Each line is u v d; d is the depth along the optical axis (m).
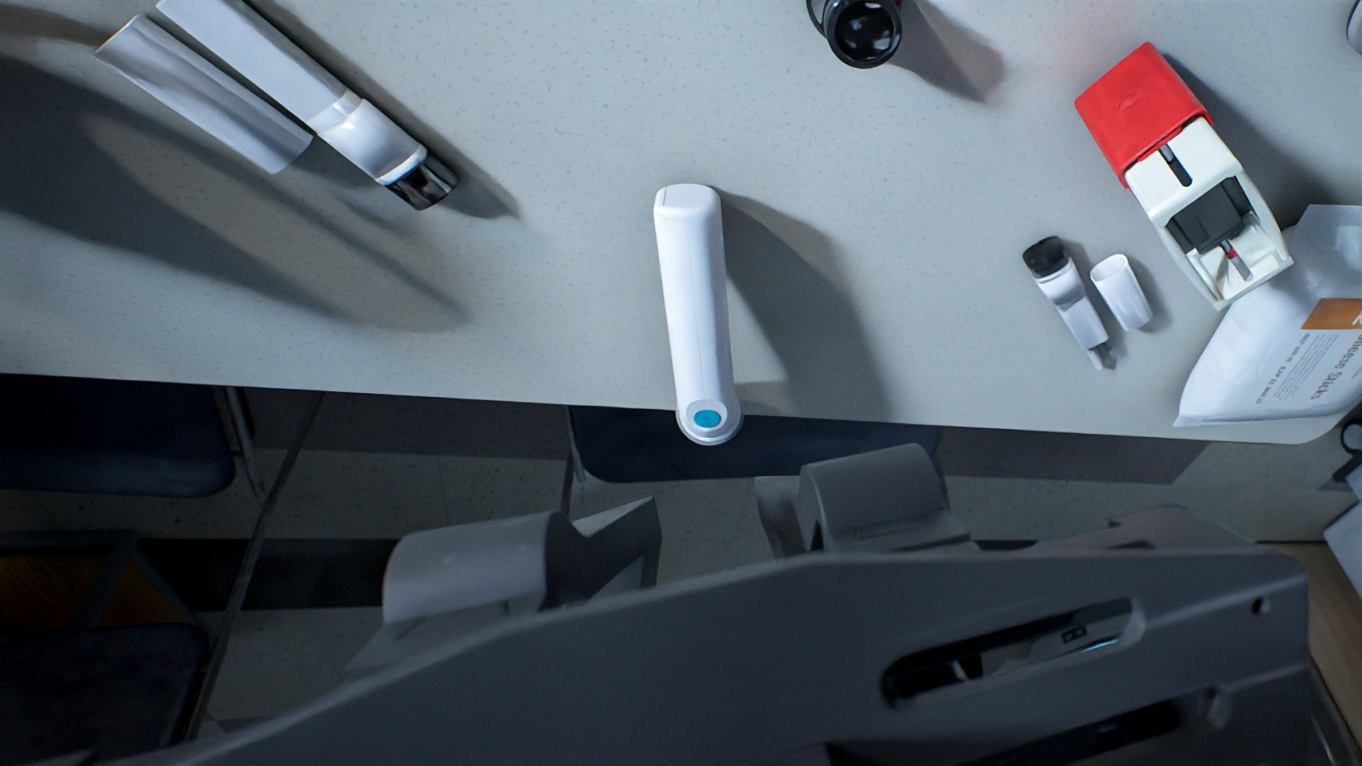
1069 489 2.136
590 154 0.338
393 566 0.101
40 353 0.351
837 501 0.117
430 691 0.066
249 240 0.333
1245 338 0.495
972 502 2.071
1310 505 2.585
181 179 0.308
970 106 0.362
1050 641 2.804
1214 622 0.093
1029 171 0.398
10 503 1.338
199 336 0.363
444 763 0.068
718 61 0.320
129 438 0.754
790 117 0.346
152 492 0.805
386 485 1.514
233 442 1.347
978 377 0.516
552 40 0.300
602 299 0.399
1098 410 0.578
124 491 0.795
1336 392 0.549
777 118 0.345
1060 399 0.557
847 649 0.078
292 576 1.663
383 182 0.314
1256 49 0.373
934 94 0.353
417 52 0.292
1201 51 0.367
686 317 0.360
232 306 0.355
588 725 0.071
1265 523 2.614
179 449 0.776
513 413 1.444
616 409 0.874
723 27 0.310
